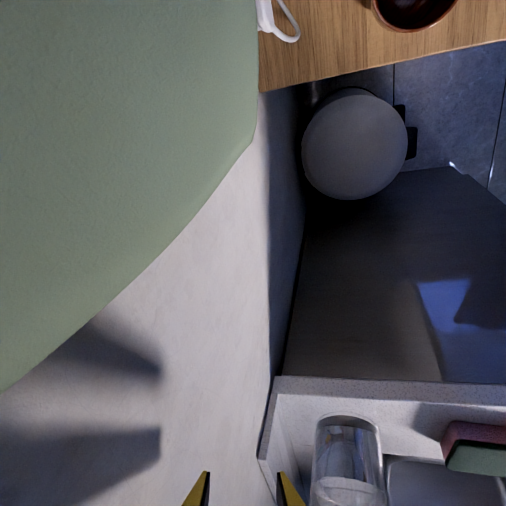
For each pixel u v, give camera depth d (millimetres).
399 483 657
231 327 299
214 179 114
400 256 625
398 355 423
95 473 133
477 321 443
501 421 351
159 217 72
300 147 742
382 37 387
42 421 112
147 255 75
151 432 172
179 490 195
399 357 420
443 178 927
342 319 507
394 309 501
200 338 236
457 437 351
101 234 53
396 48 390
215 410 253
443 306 483
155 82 61
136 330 166
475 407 347
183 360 210
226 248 298
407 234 692
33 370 110
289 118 733
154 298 183
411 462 686
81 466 127
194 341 227
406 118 960
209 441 239
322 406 410
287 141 684
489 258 559
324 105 751
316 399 404
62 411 120
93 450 133
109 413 143
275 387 423
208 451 237
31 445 107
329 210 897
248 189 379
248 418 330
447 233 661
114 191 54
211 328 256
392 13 362
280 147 599
